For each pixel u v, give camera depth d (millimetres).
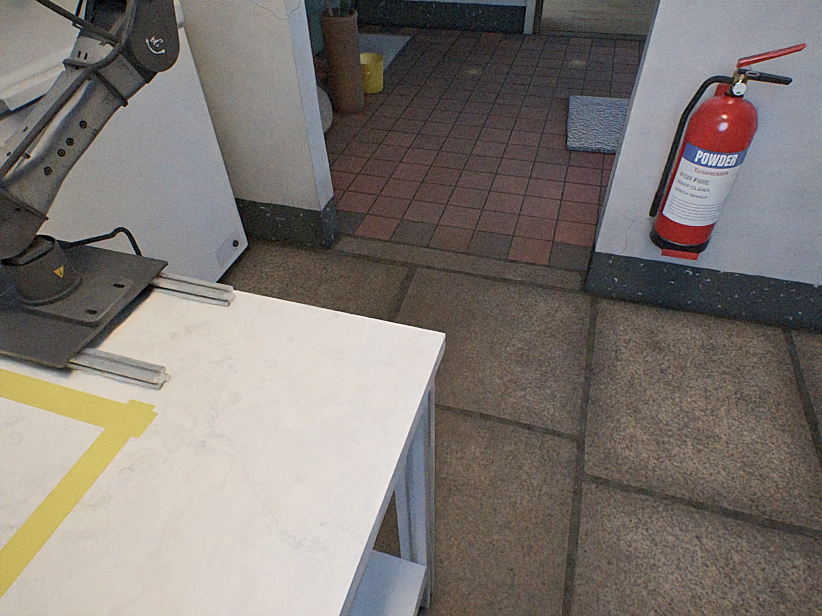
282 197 1950
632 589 1158
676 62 1310
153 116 1457
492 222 2164
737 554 1207
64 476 511
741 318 1740
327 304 1837
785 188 1435
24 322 628
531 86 3155
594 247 1764
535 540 1239
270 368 602
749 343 1659
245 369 602
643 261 1702
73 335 610
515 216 2189
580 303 1808
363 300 1847
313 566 445
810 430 1435
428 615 1131
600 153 2555
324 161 1898
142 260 708
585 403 1515
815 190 1415
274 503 486
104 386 590
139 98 1401
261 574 442
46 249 608
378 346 622
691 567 1189
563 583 1172
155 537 467
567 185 2351
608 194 1600
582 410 1498
